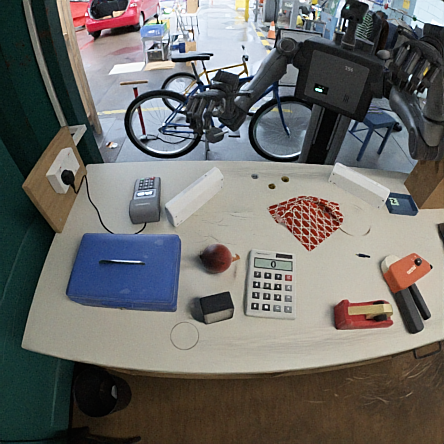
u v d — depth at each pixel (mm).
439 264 623
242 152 2344
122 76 3585
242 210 723
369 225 705
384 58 351
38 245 942
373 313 488
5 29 449
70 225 672
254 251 623
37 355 855
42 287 551
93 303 498
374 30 1952
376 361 1159
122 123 2652
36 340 468
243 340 510
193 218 701
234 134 1851
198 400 1144
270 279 578
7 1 369
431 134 524
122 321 521
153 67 3732
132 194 749
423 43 330
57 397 908
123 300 475
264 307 534
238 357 487
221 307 473
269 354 492
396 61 349
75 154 714
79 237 649
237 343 505
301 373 1146
